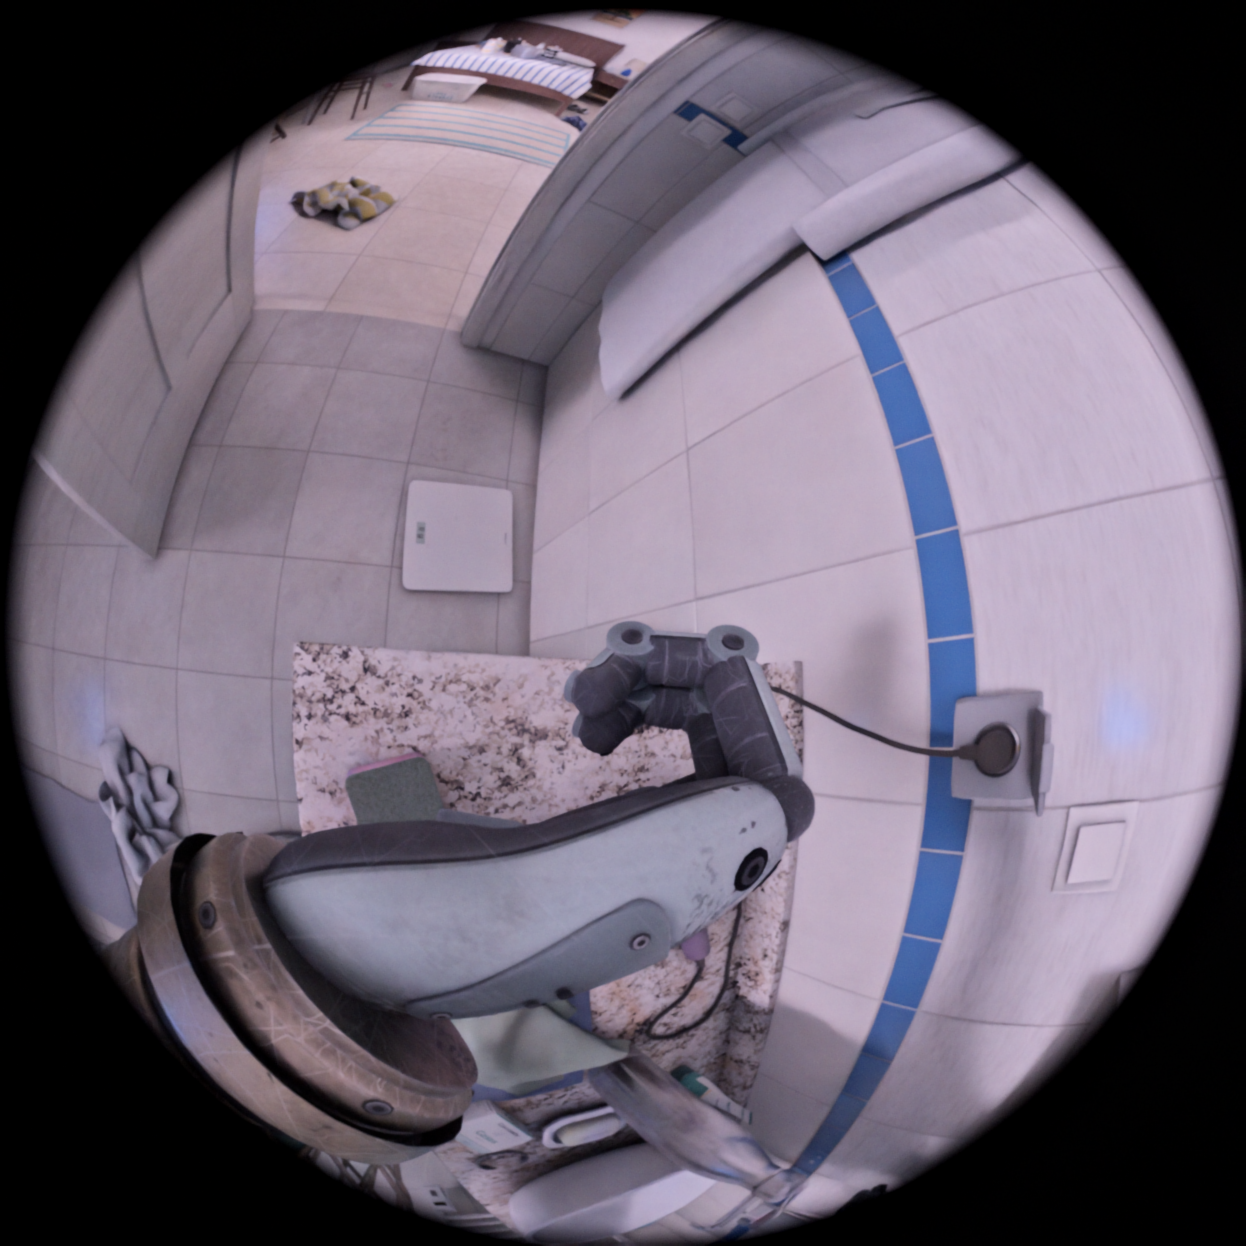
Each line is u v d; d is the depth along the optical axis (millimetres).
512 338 1157
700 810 60
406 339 1038
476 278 1184
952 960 242
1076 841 169
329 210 797
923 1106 151
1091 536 195
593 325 1041
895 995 278
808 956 391
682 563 666
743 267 477
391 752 285
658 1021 372
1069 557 217
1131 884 99
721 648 102
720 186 477
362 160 816
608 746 102
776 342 505
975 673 299
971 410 288
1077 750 198
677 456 694
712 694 98
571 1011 313
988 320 241
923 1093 167
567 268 882
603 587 865
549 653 1066
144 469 447
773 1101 333
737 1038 414
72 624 377
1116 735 164
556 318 1085
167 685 607
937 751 280
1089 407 169
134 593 551
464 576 1082
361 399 961
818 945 384
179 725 616
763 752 80
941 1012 221
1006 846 239
